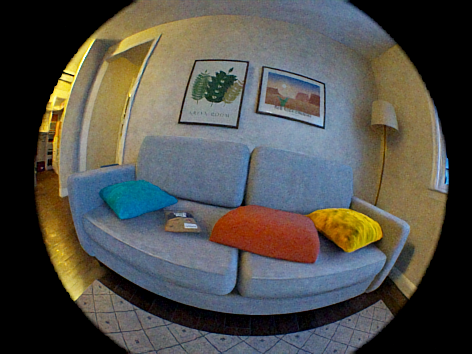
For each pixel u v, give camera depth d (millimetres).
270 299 440
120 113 2081
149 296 520
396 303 281
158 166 886
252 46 1026
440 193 275
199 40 1010
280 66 1060
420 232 431
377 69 864
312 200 890
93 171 538
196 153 900
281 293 397
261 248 490
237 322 500
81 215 407
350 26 566
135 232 468
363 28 475
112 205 489
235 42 1019
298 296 417
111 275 512
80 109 1020
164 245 456
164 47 1013
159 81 1092
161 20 831
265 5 704
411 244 497
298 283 397
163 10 647
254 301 437
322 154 1180
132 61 1679
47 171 1233
